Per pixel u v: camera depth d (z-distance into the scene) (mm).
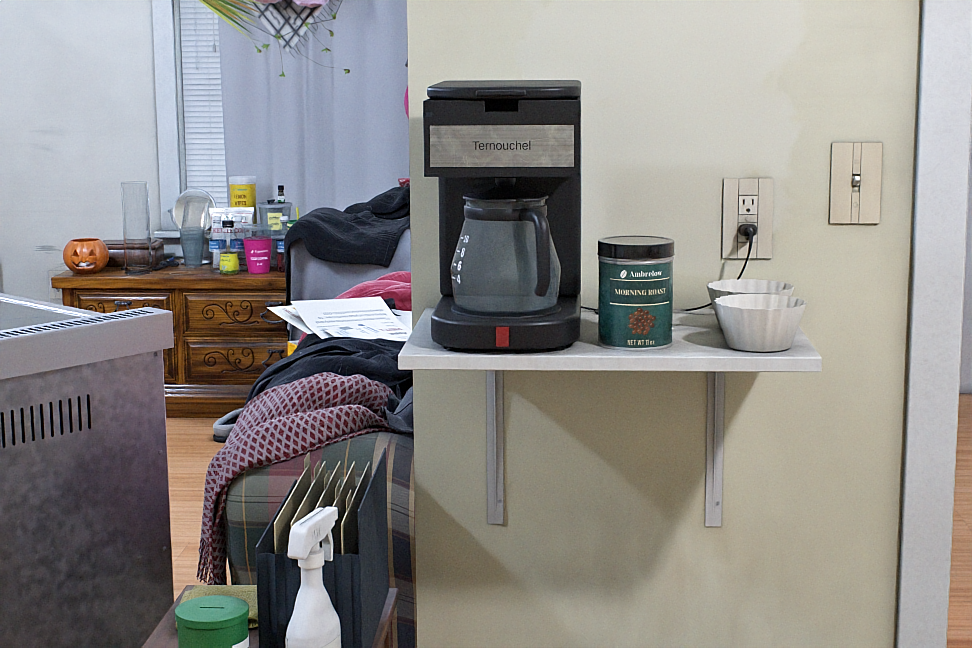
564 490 2320
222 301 5787
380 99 6000
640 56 2201
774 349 1945
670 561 2329
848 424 2275
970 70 2161
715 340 2027
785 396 2274
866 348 2254
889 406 2267
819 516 2302
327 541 2018
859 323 2248
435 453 2322
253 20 6011
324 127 6067
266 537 2114
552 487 2320
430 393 2307
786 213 2227
